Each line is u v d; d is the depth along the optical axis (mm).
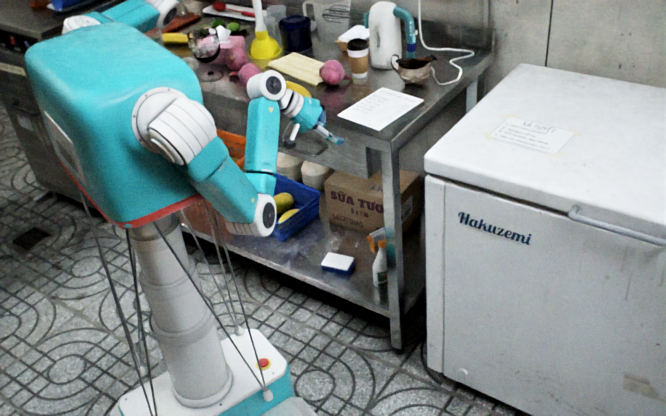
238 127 3143
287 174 2824
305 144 1968
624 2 1851
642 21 1850
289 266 2434
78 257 2907
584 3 1915
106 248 2939
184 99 1204
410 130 1824
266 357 2032
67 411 2249
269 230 1487
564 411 1902
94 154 1249
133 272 1468
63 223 3122
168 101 1229
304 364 2312
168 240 1593
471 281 1840
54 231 3080
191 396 1883
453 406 2119
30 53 1413
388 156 1832
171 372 1851
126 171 1280
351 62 2035
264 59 2247
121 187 1292
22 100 2834
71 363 2419
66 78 1277
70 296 2710
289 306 2545
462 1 2133
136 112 1239
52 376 2379
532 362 1871
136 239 1584
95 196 1355
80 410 2247
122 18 1695
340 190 2481
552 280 1671
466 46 2165
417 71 1935
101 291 2716
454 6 2158
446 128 2439
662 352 1592
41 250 2973
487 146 1691
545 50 2059
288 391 2030
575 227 1546
